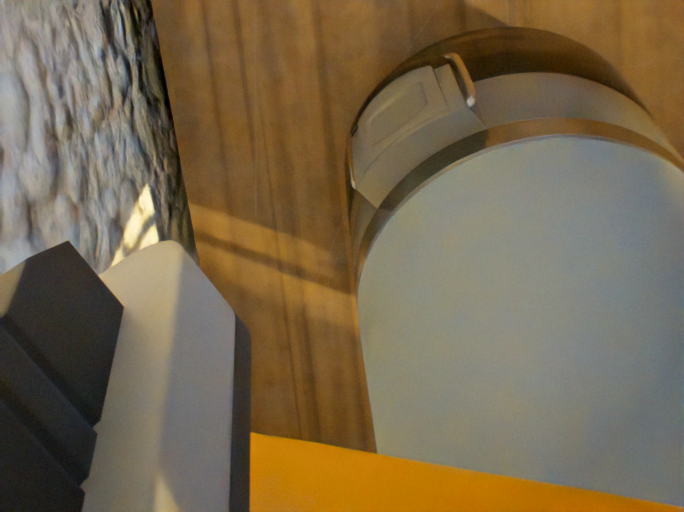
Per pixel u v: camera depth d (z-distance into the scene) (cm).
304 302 32.1
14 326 5.3
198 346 5.9
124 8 32.3
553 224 20.6
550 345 18.3
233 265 32.3
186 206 35.3
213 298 6.5
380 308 22.7
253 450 7.9
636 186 21.6
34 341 5.3
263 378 32.9
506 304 19.5
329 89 30.4
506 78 25.2
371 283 23.6
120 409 5.4
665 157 23.4
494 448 17.5
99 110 29.7
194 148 31.7
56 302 5.8
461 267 20.9
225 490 5.2
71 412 5.3
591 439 16.6
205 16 30.7
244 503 5.3
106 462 5.1
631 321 18.3
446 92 24.3
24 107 25.5
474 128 23.7
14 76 25.2
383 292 22.7
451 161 23.4
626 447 16.3
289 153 31.1
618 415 16.8
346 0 29.7
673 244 20.2
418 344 20.5
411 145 23.9
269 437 8.2
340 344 32.1
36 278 5.7
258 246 32.0
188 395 5.5
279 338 32.5
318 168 31.0
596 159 22.2
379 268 23.4
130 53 32.3
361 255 24.9
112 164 30.1
